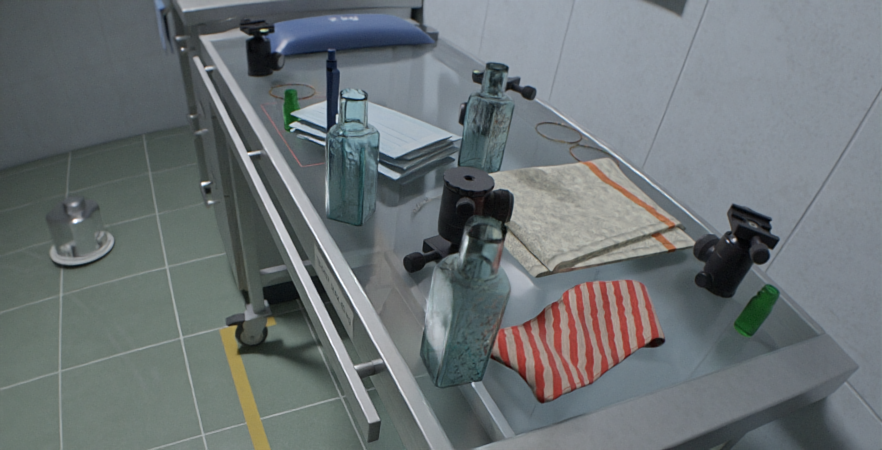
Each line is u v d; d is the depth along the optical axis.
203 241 1.881
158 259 1.816
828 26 0.365
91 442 1.357
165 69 2.237
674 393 0.378
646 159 0.662
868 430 0.471
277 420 1.417
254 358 1.544
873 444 0.468
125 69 2.163
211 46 0.835
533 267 0.445
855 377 0.473
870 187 0.394
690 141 0.582
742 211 0.413
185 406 1.435
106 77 2.158
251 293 1.390
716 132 0.541
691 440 0.356
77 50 2.004
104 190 2.115
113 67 2.133
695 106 0.554
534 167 0.542
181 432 1.385
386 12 1.042
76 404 1.429
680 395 0.377
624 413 0.364
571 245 0.454
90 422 1.394
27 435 1.363
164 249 1.852
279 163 0.554
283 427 1.405
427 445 0.345
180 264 1.799
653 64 0.585
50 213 1.687
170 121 2.462
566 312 0.412
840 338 0.478
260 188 0.547
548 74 0.776
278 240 0.505
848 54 0.360
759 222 0.406
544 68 0.778
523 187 0.511
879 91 0.349
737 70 0.481
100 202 2.056
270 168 0.577
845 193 0.422
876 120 0.363
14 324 1.617
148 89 2.285
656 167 0.650
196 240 1.885
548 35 0.738
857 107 0.375
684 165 0.605
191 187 2.117
